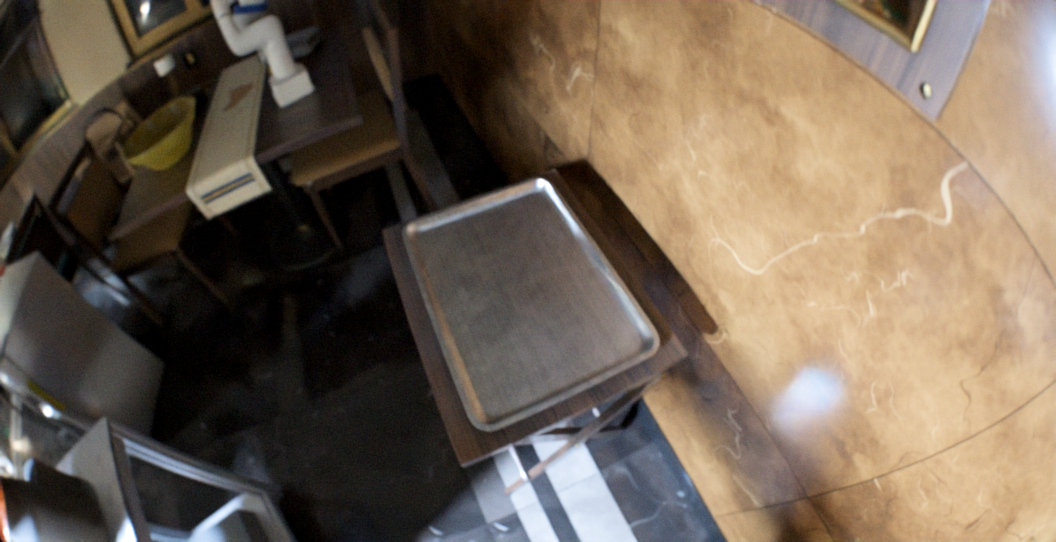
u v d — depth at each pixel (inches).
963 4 6.16
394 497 45.24
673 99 24.75
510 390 24.51
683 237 29.73
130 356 45.71
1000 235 8.36
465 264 30.12
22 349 22.30
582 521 43.50
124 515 15.69
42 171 50.43
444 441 49.67
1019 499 6.35
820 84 14.55
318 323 59.96
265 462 46.76
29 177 47.59
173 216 49.66
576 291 28.53
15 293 23.41
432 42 89.27
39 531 7.01
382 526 42.97
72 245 68.78
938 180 10.68
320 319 60.38
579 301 28.06
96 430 18.97
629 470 46.91
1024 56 4.78
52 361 28.22
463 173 78.80
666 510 43.62
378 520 43.39
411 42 86.92
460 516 44.07
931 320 12.48
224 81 52.45
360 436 49.80
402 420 51.26
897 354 14.69
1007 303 8.41
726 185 23.34
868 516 17.48
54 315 30.03
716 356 30.67
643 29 24.30
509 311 27.74
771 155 19.11
